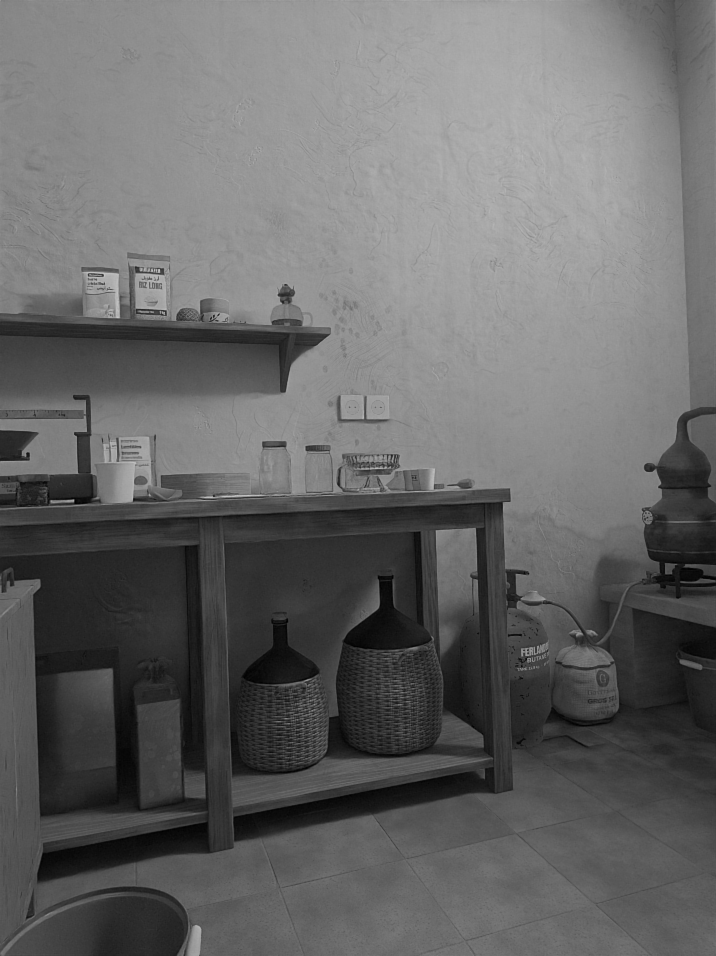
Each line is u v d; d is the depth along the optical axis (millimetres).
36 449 1995
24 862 1263
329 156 2306
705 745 2151
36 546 1510
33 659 1447
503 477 2503
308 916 1369
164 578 2106
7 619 1089
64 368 2024
